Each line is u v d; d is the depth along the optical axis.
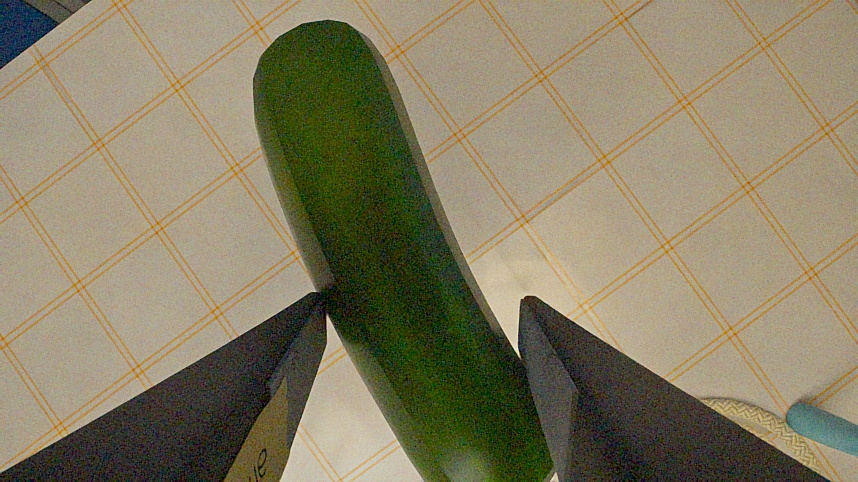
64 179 0.420
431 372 0.148
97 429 0.089
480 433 0.143
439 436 0.145
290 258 0.415
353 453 0.411
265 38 0.418
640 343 0.408
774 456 0.084
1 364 0.418
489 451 0.141
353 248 0.156
